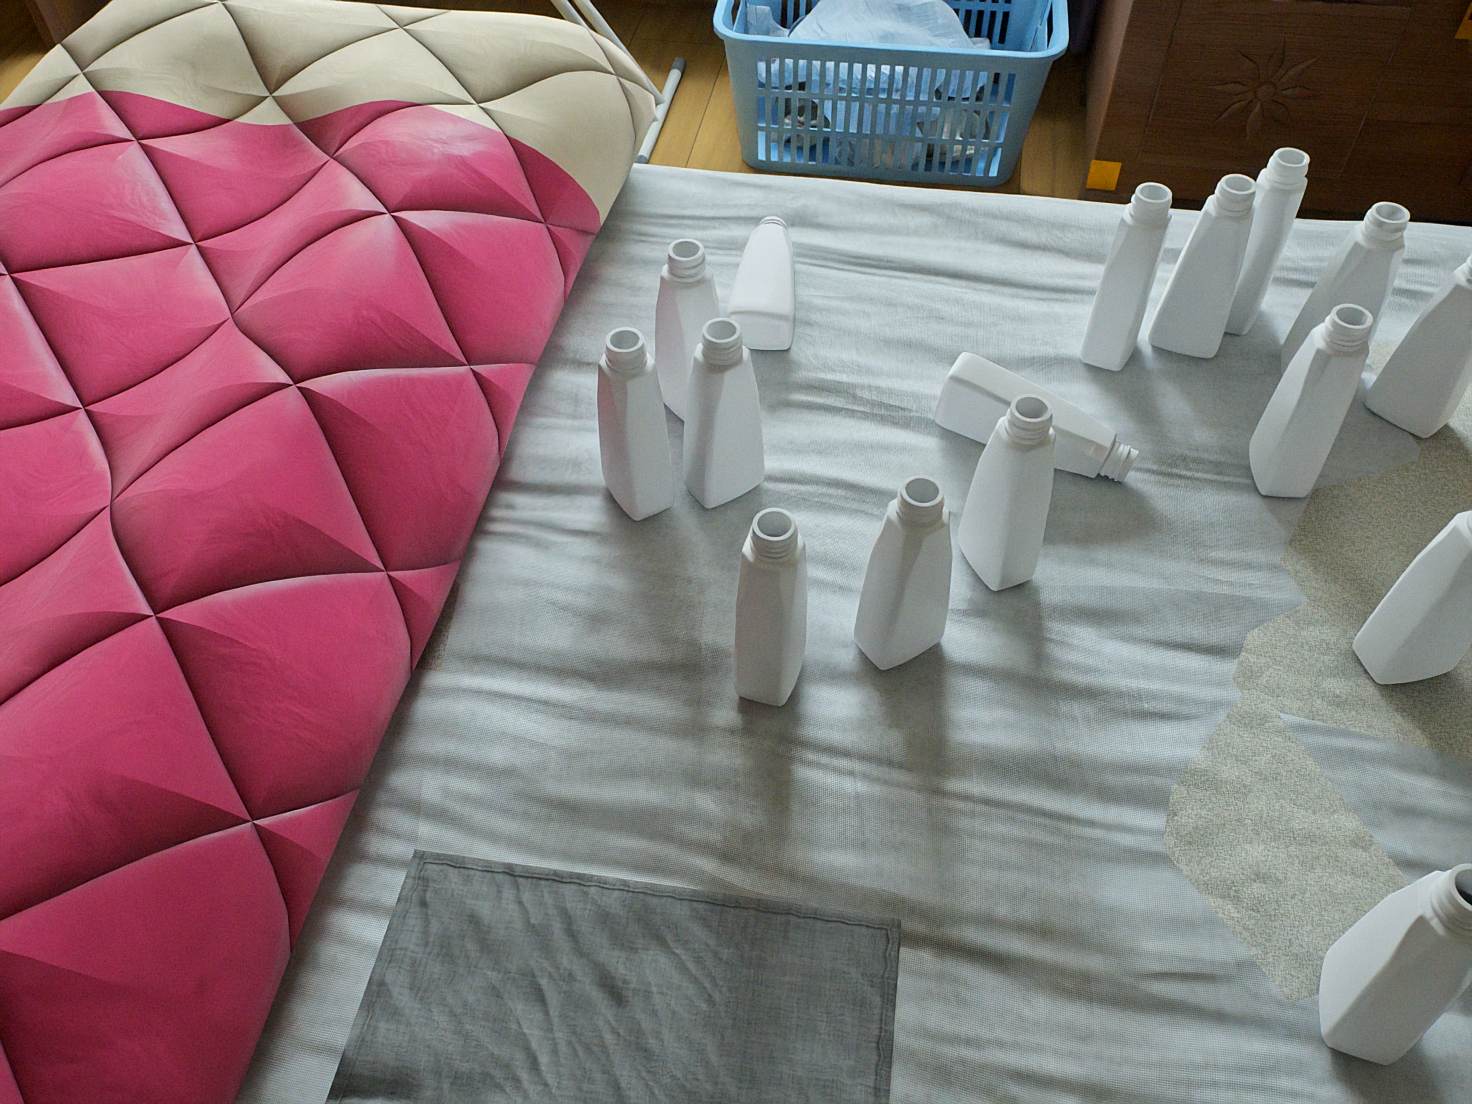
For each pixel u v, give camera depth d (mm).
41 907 591
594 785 763
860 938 699
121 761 640
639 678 813
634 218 1136
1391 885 719
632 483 868
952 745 779
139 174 1000
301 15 1110
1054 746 779
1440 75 1798
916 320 1043
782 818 748
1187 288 965
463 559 879
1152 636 832
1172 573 867
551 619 845
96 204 968
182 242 975
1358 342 815
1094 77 2117
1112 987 682
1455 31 1751
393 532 805
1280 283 1067
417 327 877
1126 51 1846
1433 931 570
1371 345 1017
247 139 1052
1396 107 1842
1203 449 944
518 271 969
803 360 1012
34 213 948
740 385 831
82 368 881
